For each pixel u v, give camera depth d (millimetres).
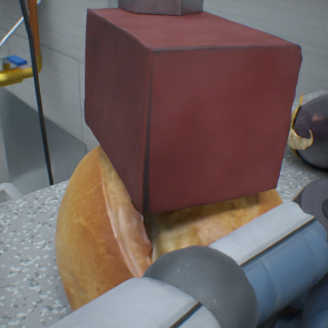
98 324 50
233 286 59
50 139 1150
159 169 129
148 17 160
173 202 135
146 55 117
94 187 168
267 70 129
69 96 1002
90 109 183
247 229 69
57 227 183
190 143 129
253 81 129
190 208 151
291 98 136
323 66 482
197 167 134
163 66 117
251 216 151
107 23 149
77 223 162
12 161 1469
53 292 213
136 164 131
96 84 171
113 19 154
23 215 271
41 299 208
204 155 133
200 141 130
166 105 122
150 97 119
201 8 176
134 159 133
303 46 495
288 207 74
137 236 144
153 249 149
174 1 163
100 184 167
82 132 998
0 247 243
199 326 52
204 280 59
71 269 160
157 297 55
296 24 494
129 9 170
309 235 69
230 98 128
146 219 157
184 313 53
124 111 140
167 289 56
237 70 125
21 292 212
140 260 140
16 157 1421
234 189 143
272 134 140
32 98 1183
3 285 216
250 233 68
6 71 979
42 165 1248
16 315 198
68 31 926
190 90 123
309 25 481
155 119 122
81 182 177
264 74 129
